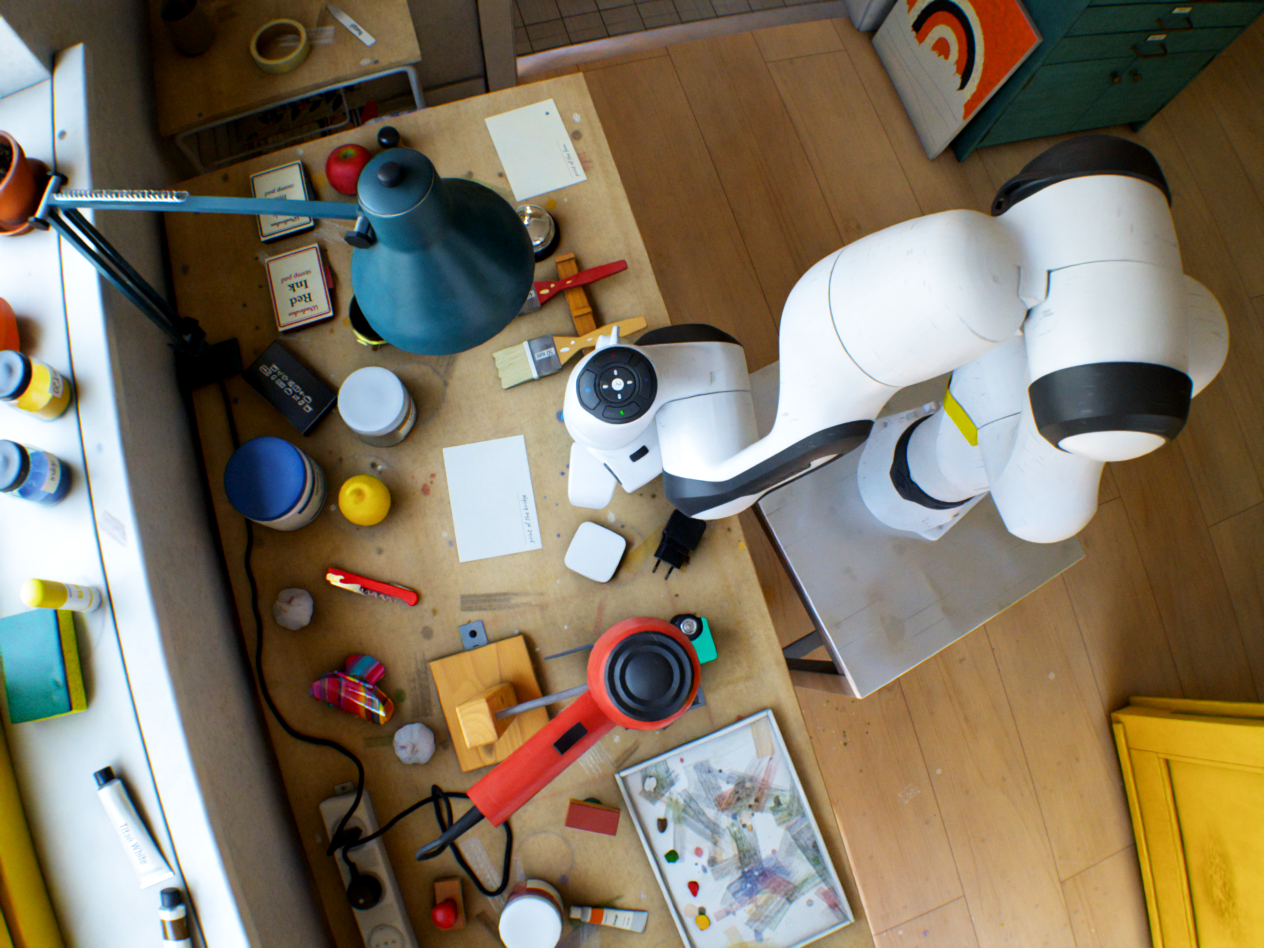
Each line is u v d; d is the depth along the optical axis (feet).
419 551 3.377
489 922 3.126
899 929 5.611
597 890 3.188
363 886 2.896
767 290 6.424
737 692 3.385
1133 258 1.490
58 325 2.470
